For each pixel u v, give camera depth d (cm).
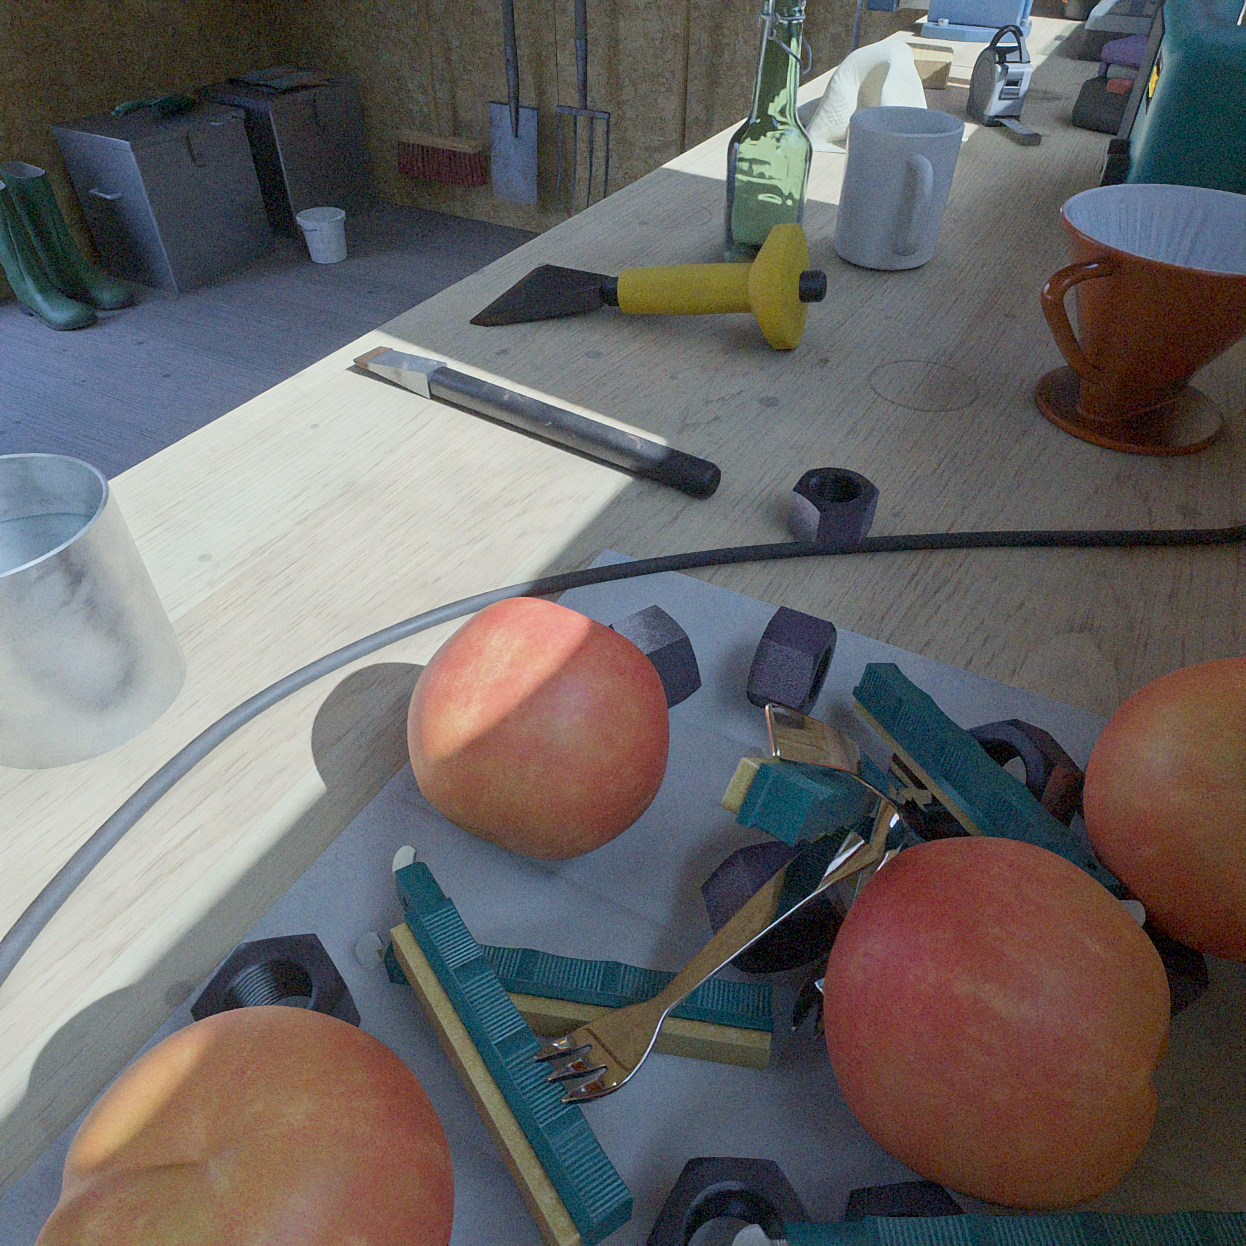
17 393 238.3
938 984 19.9
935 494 47.6
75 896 29.9
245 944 26.1
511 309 61.7
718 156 92.1
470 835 31.6
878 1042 20.6
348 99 319.4
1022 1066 18.9
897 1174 23.9
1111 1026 19.1
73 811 32.3
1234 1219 20.1
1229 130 63.6
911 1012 20.1
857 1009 21.2
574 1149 21.5
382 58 317.8
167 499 46.6
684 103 270.4
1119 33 123.9
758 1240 20.0
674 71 273.7
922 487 48.0
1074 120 101.2
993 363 58.7
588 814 26.5
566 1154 21.4
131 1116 18.0
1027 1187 19.6
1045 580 42.4
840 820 24.8
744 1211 22.5
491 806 26.0
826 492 44.7
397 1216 18.0
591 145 289.6
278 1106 18.1
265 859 31.0
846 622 40.1
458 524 45.3
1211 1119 25.0
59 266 275.5
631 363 58.3
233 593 41.2
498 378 56.6
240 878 30.4
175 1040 19.6
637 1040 23.7
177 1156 17.6
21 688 31.2
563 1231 20.0
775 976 27.9
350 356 58.7
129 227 278.2
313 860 30.9
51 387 240.9
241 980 25.4
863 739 34.9
